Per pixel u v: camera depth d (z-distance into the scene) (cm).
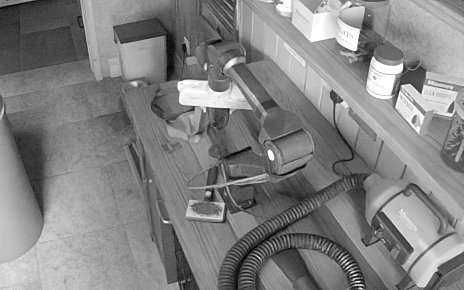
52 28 396.9
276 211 113.8
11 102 304.4
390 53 87.4
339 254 96.6
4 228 184.4
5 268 189.9
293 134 87.1
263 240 106.0
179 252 175.0
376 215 94.7
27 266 191.8
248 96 94.4
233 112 150.7
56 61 349.3
